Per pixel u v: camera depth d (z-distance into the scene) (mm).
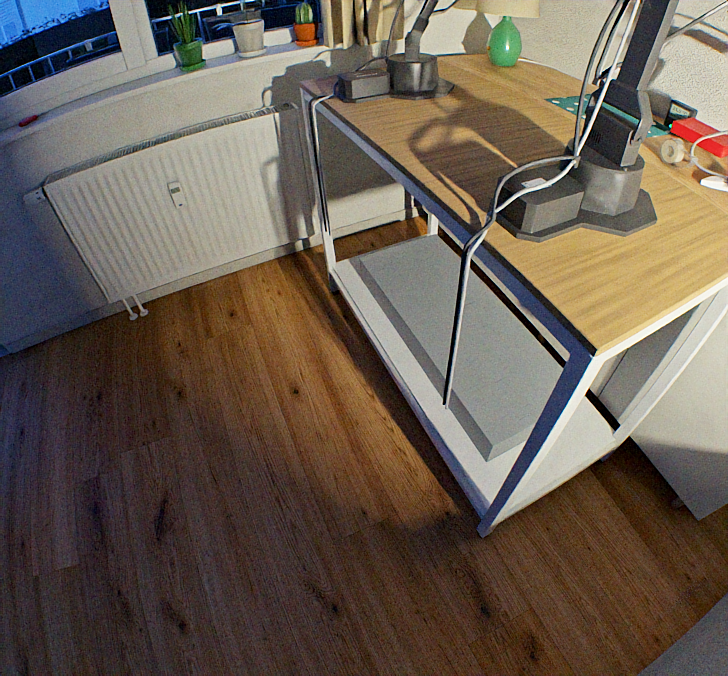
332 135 1589
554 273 510
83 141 1157
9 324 1413
